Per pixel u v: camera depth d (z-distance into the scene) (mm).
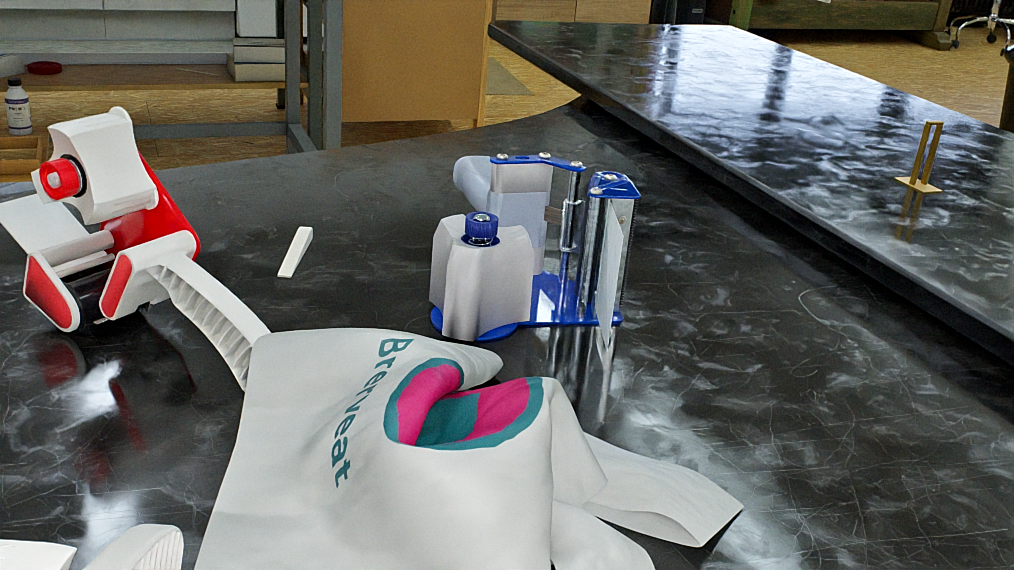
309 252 770
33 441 524
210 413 560
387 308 695
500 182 717
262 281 717
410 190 912
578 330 688
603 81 1231
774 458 565
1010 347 669
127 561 368
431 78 3466
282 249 771
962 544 508
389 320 679
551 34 1476
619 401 607
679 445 569
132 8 4568
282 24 3730
